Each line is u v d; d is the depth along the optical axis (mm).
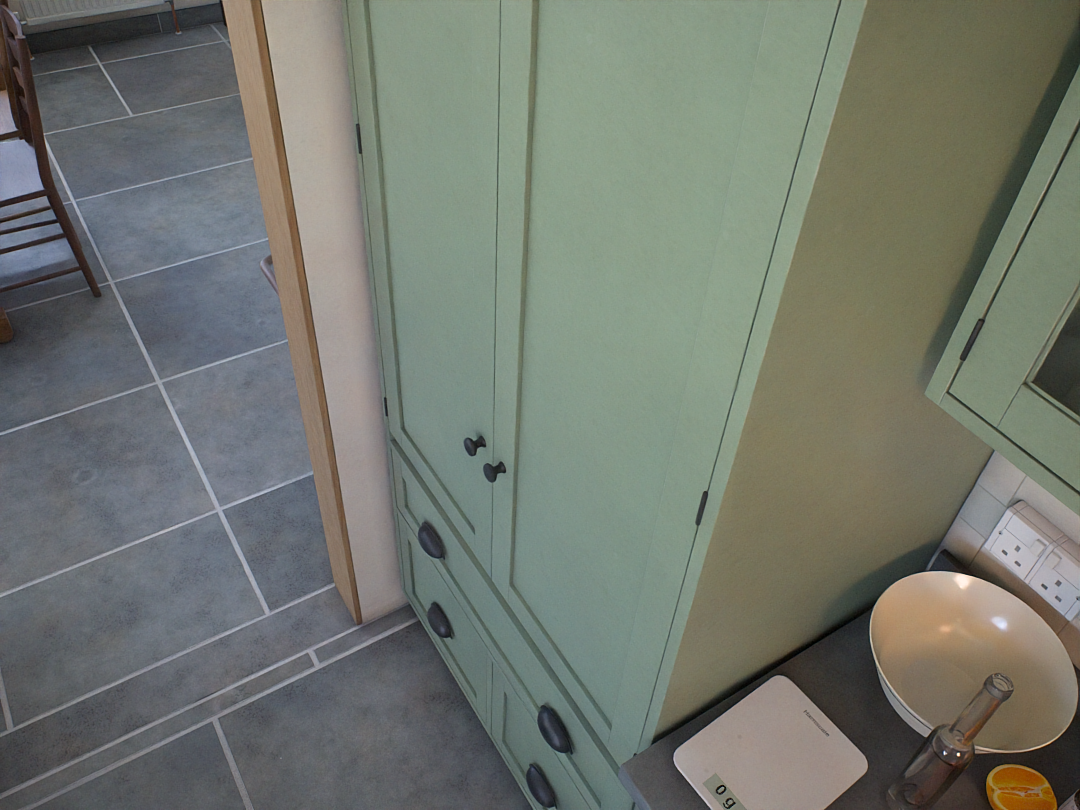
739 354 803
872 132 658
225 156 4011
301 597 2439
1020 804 1174
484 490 1522
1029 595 1326
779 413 857
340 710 2217
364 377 1838
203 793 2061
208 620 2374
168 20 4850
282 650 2323
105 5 4603
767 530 1022
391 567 2302
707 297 815
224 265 3454
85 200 3714
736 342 801
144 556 2505
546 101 948
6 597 2392
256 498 2668
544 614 1503
